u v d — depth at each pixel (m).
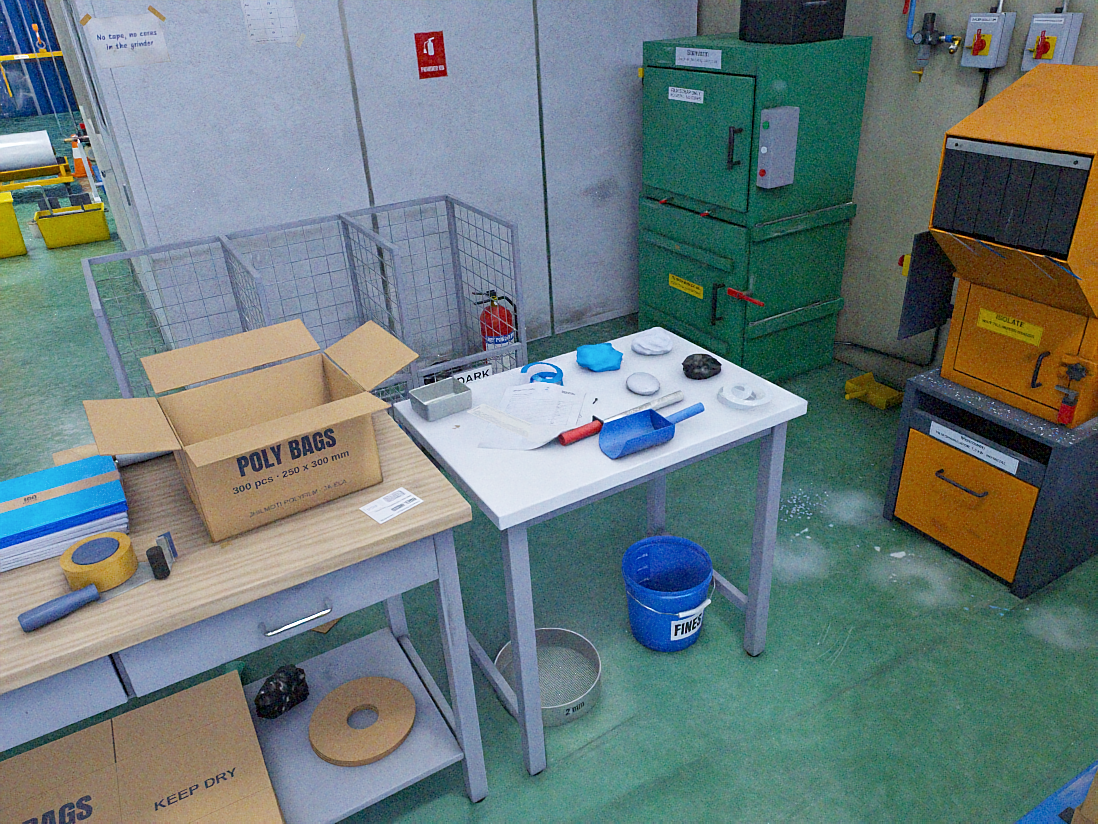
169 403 1.612
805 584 2.659
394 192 3.803
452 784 2.064
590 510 3.084
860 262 3.833
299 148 3.512
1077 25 2.735
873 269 3.780
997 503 2.522
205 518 1.475
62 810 1.782
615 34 4.059
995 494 2.519
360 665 2.182
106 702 1.370
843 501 3.054
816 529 2.912
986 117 2.173
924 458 2.715
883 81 3.456
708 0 4.196
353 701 2.050
